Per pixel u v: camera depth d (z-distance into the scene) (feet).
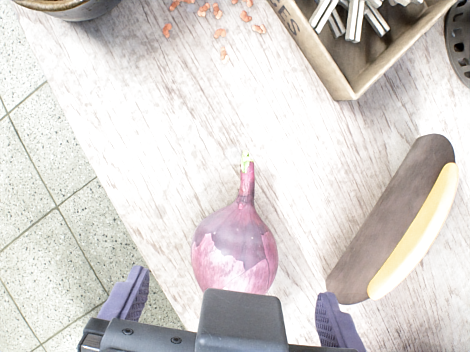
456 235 1.263
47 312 4.094
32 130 3.894
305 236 1.218
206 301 0.504
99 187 4.008
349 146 1.201
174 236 1.187
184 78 1.144
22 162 3.917
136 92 1.137
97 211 4.030
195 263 1.009
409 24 1.163
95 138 1.141
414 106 1.205
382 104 1.196
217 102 1.158
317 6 1.138
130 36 1.119
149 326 0.562
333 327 0.710
